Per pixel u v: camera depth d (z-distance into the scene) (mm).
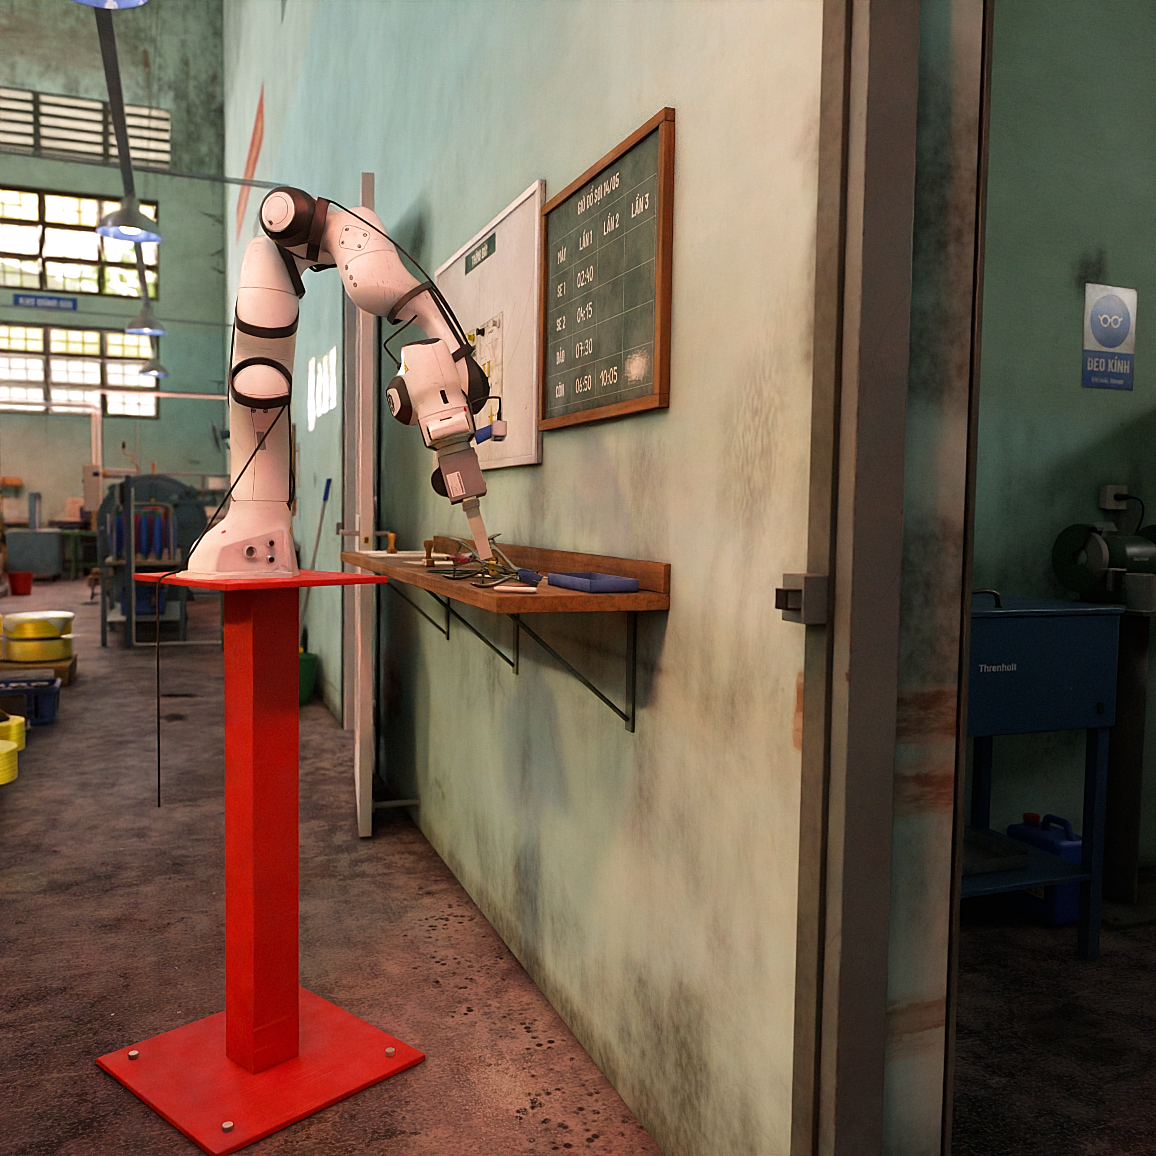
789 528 1414
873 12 1242
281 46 7998
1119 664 2936
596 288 2023
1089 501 3147
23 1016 2239
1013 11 2942
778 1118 1449
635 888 1898
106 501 11356
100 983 2399
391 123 3979
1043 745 3141
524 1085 2001
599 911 2061
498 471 2688
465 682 3009
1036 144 2997
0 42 16093
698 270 1655
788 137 1410
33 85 16283
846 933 1308
